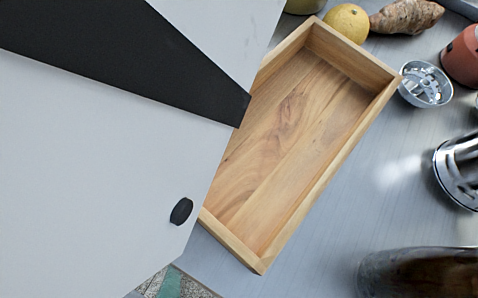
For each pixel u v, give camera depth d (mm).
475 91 409
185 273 255
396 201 315
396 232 299
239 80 54
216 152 59
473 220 318
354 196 310
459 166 294
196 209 63
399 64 410
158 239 50
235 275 258
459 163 294
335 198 305
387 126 358
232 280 256
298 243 279
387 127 357
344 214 299
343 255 280
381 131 353
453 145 311
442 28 461
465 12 473
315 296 261
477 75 384
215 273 257
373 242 291
